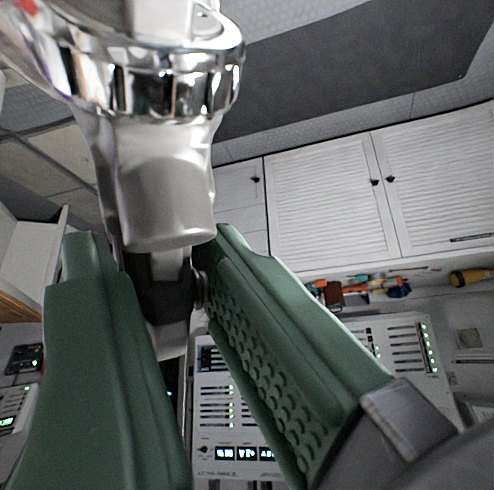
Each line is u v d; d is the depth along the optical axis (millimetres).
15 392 2369
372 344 1697
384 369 60
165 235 56
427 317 1666
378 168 1656
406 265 1455
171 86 50
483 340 1670
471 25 1338
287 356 60
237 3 1187
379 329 1716
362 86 1552
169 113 54
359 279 1530
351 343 64
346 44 1349
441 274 1624
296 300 73
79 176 2112
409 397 53
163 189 57
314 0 1192
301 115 1711
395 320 1709
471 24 1335
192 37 51
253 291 74
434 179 1545
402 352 1639
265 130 1802
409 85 1559
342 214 1629
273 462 1620
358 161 1712
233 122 1735
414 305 1835
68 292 61
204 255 99
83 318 56
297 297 74
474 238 1381
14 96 1536
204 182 64
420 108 1703
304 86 1539
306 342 63
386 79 1521
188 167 60
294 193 1763
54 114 1627
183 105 53
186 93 51
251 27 1269
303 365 58
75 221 2686
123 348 53
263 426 70
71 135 1764
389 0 1214
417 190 1555
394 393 53
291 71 1460
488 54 1461
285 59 1402
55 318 55
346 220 1603
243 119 1717
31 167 2003
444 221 1461
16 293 1650
